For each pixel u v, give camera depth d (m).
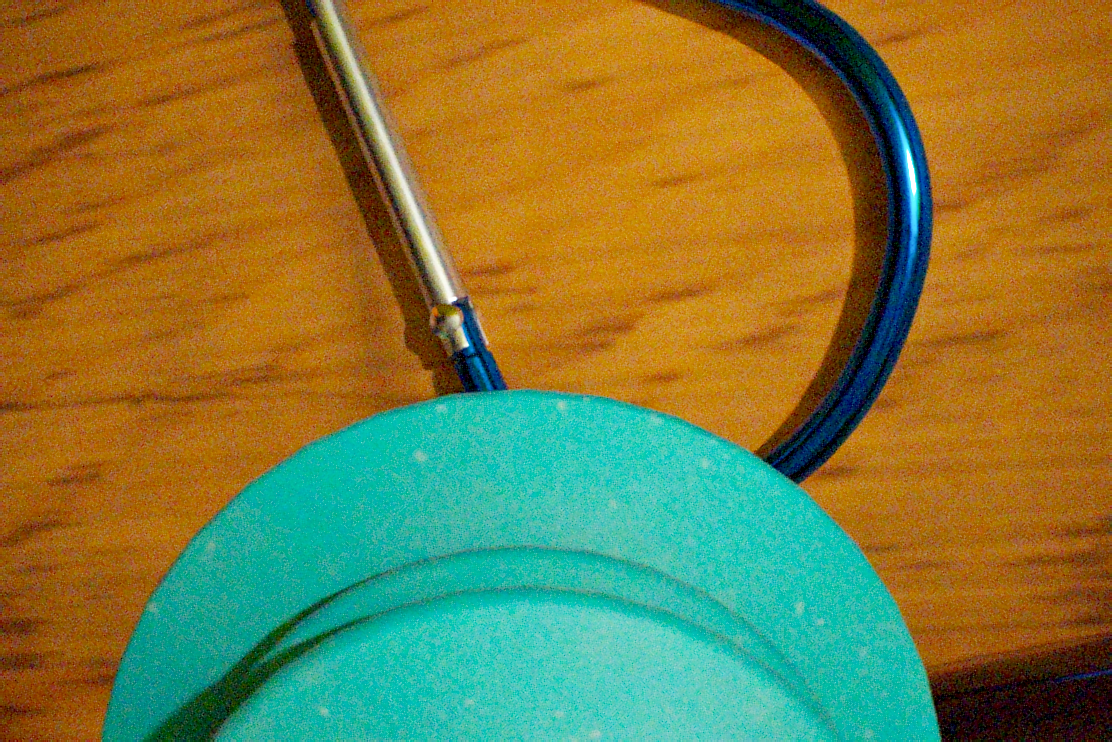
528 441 0.097
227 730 0.087
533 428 0.098
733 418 0.243
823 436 0.232
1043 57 0.225
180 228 0.275
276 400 0.270
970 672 0.221
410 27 0.258
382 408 0.264
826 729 0.088
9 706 0.293
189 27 0.273
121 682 0.100
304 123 0.266
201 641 0.098
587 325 0.250
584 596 0.086
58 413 0.286
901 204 0.227
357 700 0.086
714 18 0.241
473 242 0.256
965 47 0.228
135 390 0.280
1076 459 0.226
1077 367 0.225
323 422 0.268
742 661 0.087
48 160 0.284
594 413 0.098
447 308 0.251
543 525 0.096
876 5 0.232
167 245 0.276
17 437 0.290
